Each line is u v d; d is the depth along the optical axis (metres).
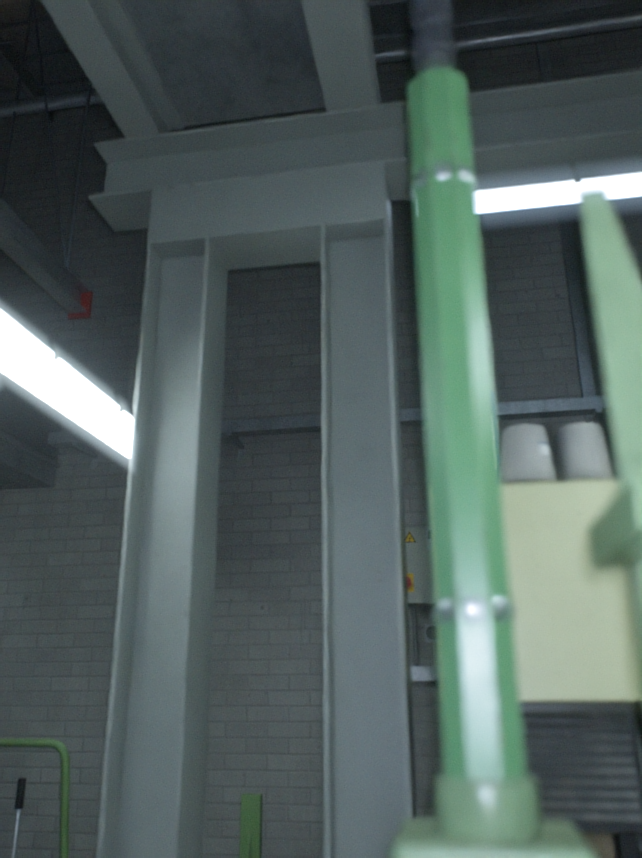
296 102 2.587
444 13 1.266
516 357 4.144
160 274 2.370
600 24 3.619
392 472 2.030
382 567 1.951
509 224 4.423
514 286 4.287
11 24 4.690
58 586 4.178
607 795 1.560
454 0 4.514
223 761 3.722
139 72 2.442
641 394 0.817
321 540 4.000
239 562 4.040
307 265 4.576
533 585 1.685
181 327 2.298
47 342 1.966
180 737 1.809
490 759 0.853
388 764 1.795
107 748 1.831
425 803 3.503
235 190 2.315
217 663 3.884
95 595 4.122
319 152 2.422
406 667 1.806
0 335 1.784
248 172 2.446
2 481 4.251
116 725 1.876
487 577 0.919
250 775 3.678
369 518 1.999
